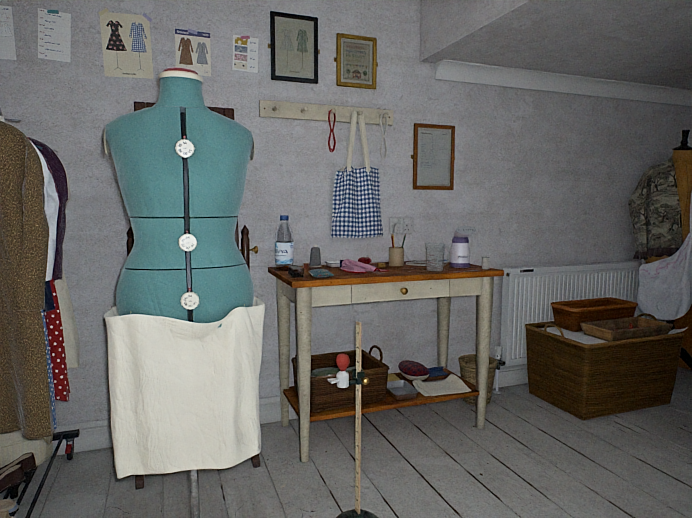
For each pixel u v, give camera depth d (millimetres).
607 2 1877
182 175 1236
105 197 2194
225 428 1333
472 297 2942
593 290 3151
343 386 1629
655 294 3078
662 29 2163
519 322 2969
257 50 2356
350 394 2267
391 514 1801
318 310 2606
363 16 2523
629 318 2911
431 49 2538
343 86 2517
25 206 1383
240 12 2312
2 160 1372
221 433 1333
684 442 2356
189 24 2240
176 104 1272
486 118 2845
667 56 2555
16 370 1454
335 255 2607
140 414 1277
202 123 1288
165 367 1280
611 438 2394
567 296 3080
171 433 1298
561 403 2715
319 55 2465
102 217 2198
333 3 2462
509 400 2857
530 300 2980
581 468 2120
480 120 2832
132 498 1895
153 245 1274
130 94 2186
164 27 2205
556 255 3134
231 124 1335
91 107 2138
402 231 2721
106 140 1295
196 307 1291
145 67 2194
